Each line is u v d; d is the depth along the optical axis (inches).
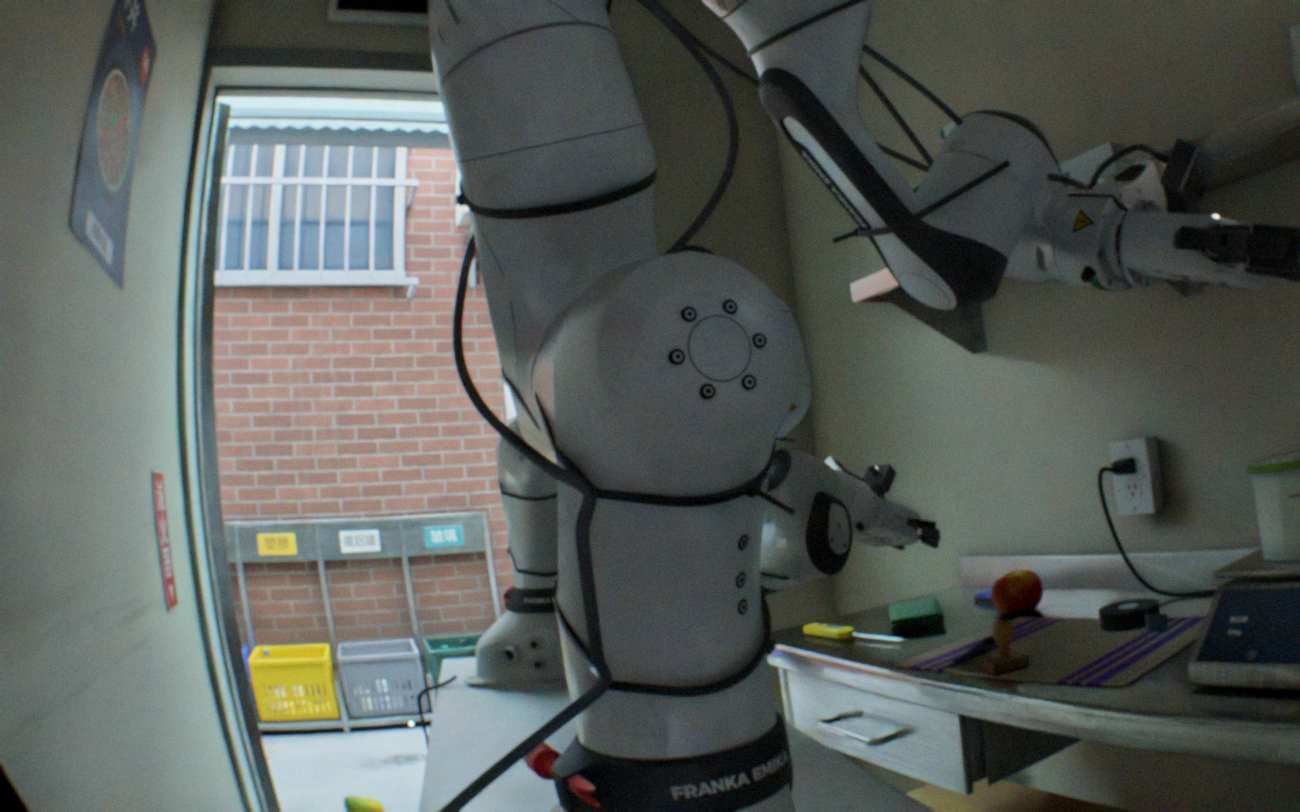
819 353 81.59
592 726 14.73
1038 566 56.19
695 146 82.88
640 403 13.04
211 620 50.08
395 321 153.25
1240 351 44.17
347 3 64.46
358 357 147.51
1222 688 27.03
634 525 14.24
